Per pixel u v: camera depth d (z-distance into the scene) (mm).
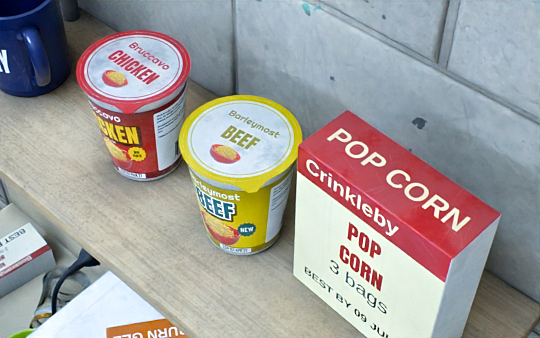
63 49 802
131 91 659
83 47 859
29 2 816
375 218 534
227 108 645
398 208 520
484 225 511
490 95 569
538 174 576
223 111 643
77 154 759
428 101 611
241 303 652
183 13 771
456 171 633
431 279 523
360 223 550
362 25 618
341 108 687
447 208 520
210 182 605
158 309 663
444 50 575
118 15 858
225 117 639
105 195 726
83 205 719
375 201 525
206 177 598
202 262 678
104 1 862
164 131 690
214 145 619
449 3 548
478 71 560
